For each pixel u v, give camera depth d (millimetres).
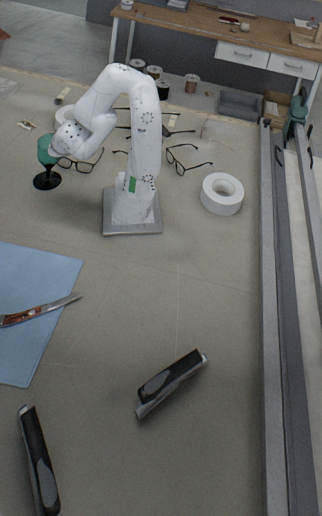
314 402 1016
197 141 1769
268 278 1224
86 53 4138
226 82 3631
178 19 2982
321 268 1180
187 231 1353
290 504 847
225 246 1330
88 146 1182
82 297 1118
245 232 1393
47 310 1068
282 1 3325
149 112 1096
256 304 1186
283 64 2885
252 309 1171
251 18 3285
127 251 1253
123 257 1234
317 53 2887
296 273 1294
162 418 937
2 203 1330
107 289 1146
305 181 1484
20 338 1016
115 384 971
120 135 1714
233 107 3324
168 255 1266
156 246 1285
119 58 3680
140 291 1156
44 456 813
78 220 1319
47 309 1068
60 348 1012
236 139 1832
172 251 1280
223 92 3369
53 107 1803
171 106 1969
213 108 3263
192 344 1067
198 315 1129
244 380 1024
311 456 897
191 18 3046
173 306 1138
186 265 1248
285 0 3320
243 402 988
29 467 831
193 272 1232
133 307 1117
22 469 845
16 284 1119
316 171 1740
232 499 861
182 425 933
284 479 871
